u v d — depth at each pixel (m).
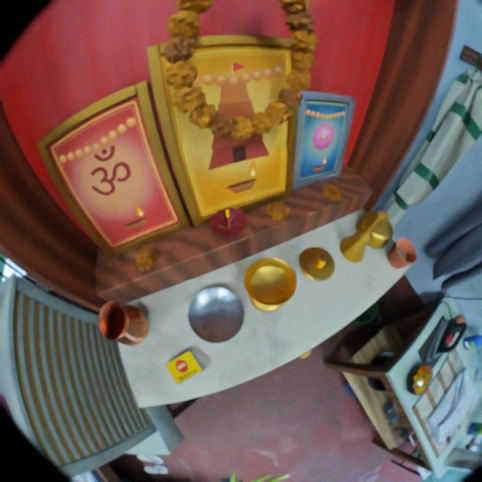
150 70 0.108
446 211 0.504
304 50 0.117
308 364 0.987
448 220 0.504
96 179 0.157
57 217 0.144
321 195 0.352
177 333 0.247
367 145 0.347
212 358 0.231
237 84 0.168
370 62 0.199
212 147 0.214
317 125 0.272
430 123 0.428
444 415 0.182
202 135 0.197
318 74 0.206
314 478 0.374
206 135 0.199
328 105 0.249
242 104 0.190
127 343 0.185
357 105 0.283
